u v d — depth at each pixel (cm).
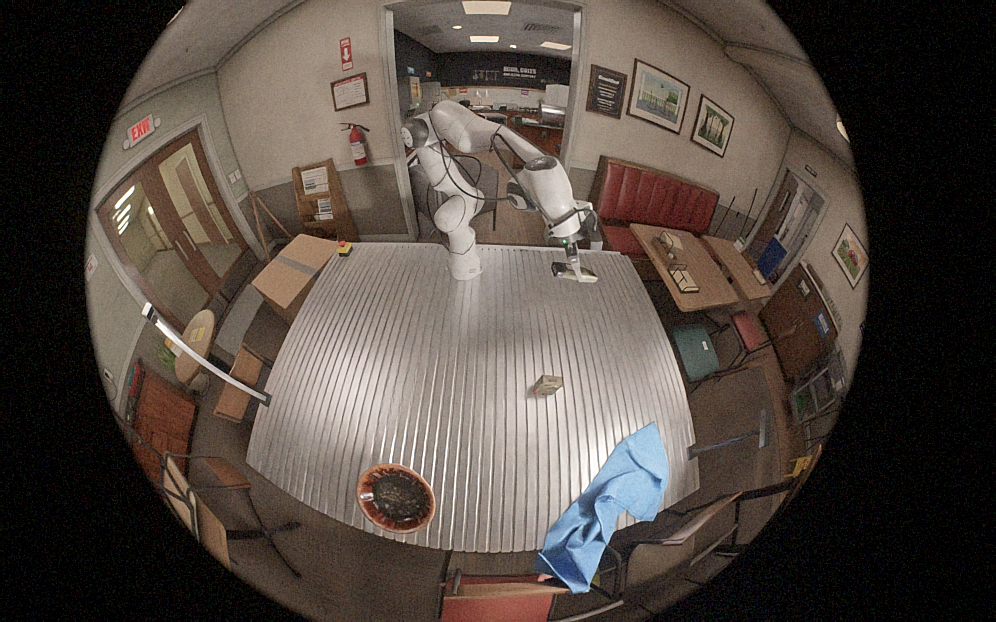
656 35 68.7
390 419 58.1
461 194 80.2
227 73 65.2
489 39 309.0
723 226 183.4
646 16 58.8
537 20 181.1
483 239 237.6
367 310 89.1
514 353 77.8
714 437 69.1
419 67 344.4
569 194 43.1
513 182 50.0
